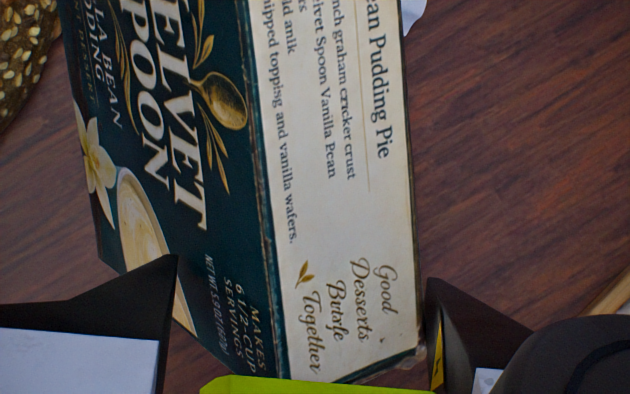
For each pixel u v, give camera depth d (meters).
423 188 0.465
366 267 0.274
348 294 0.274
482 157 0.469
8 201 0.447
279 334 0.267
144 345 0.228
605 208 0.473
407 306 0.283
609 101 0.478
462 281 0.463
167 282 0.268
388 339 0.283
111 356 0.224
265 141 0.252
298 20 0.248
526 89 0.474
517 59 0.475
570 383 0.100
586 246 0.470
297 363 0.271
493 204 0.468
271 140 0.253
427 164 0.467
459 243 0.465
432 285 0.287
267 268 0.261
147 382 0.219
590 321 0.111
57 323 0.236
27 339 0.226
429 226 0.464
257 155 0.253
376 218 0.271
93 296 0.253
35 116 0.451
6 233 0.445
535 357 0.101
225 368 0.450
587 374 0.103
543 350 0.103
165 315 0.246
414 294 0.282
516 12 0.477
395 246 0.276
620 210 0.474
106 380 0.218
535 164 0.472
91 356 0.224
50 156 0.450
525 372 0.098
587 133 0.475
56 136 0.451
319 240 0.266
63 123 0.452
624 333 0.112
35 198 0.448
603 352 0.107
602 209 0.473
